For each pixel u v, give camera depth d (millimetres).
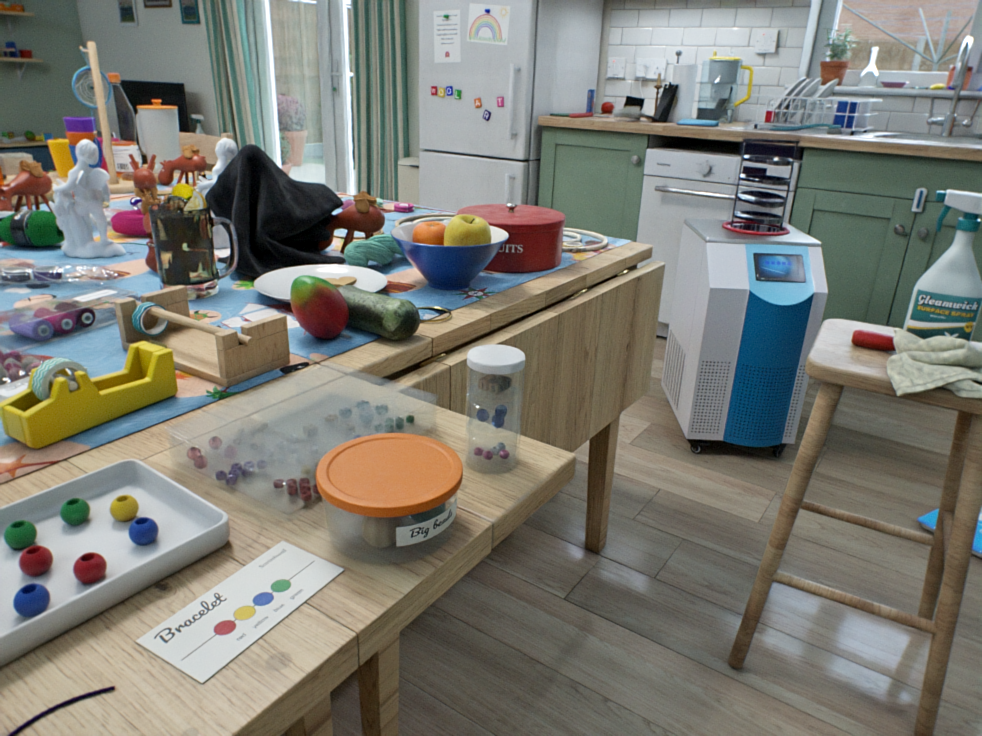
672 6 3233
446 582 524
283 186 1224
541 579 1648
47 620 424
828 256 2646
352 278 1145
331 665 432
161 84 5177
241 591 477
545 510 1910
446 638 1467
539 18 2975
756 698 1352
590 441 1646
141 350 735
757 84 3129
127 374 734
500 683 1363
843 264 2625
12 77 5591
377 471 528
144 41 5480
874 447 2310
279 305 1043
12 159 4022
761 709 1329
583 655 1437
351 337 930
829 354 1227
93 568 468
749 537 1829
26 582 473
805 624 1541
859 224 2557
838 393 1206
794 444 2309
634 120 3031
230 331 762
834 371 1173
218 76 4933
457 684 1358
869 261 2574
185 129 5220
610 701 1333
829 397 1209
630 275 1399
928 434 2410
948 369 1099
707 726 1290
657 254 3001
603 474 1656
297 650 432
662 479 2079
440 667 1395
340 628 450
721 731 1281
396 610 477
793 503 1282
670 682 1381
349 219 1317
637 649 1457
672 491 2020
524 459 655
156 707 390
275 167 1229
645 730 1277
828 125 2588
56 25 5754
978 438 1117
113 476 582
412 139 4298
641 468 2133
